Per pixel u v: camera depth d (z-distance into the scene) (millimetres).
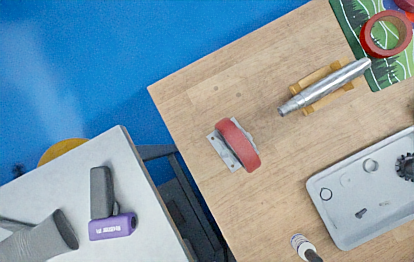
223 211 533
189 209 1246
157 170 1434
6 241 517
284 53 544
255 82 542
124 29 1467
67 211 534
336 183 530
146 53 1460
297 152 536
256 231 530
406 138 532
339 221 527
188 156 538
